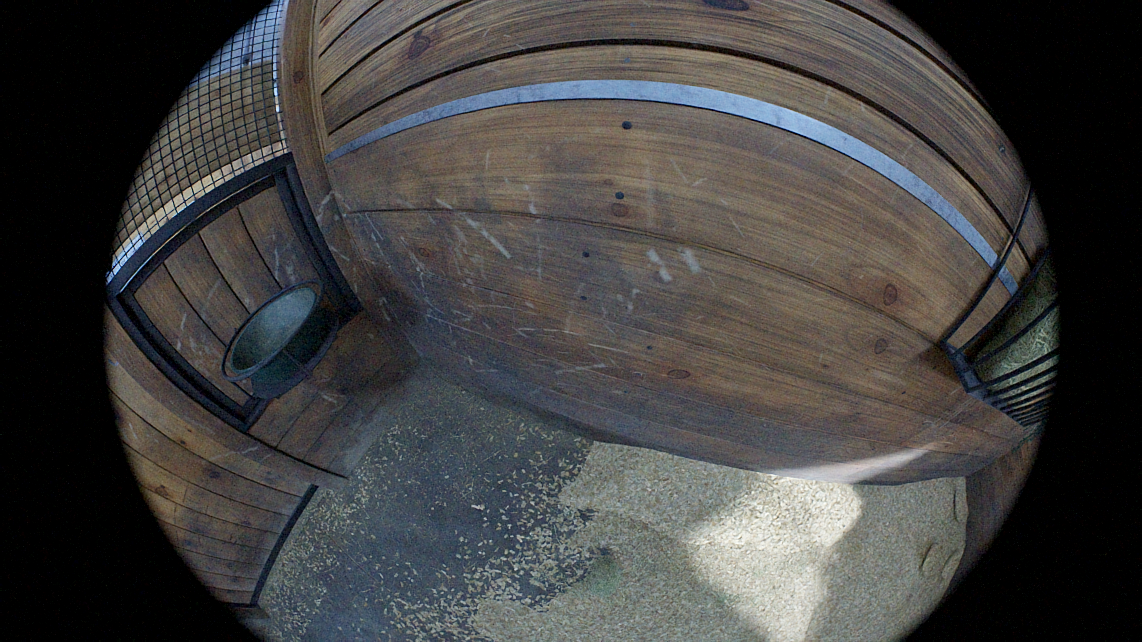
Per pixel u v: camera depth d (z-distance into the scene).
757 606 0.374
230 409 0.284
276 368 0.305
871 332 0.254
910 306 0.190
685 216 0.283
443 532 0.664
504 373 0.825
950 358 0.141
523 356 0.684
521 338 0.621
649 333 0.455
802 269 0.259
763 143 0.180
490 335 0.670
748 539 0.622
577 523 0.748
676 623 0.392
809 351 0.336
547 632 0.381
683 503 0.744
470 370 0.935
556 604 0.485
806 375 0.375
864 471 0.515
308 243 0.489
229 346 0.266
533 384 0.799
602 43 0.152
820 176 0.172
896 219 0.144
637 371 0.546
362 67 0.183
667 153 0.234
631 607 0.471
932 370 0.206
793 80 0.110
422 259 0.543
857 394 0.338
